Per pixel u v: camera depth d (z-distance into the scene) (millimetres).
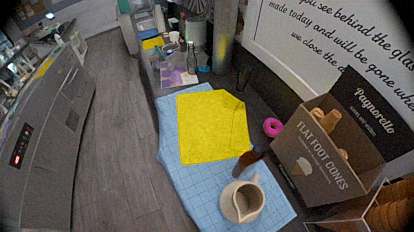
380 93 256
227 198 409
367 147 314
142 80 2266
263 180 548
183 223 1225
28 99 845
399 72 193
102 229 1141
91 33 3449
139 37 1217
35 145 896
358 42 263
